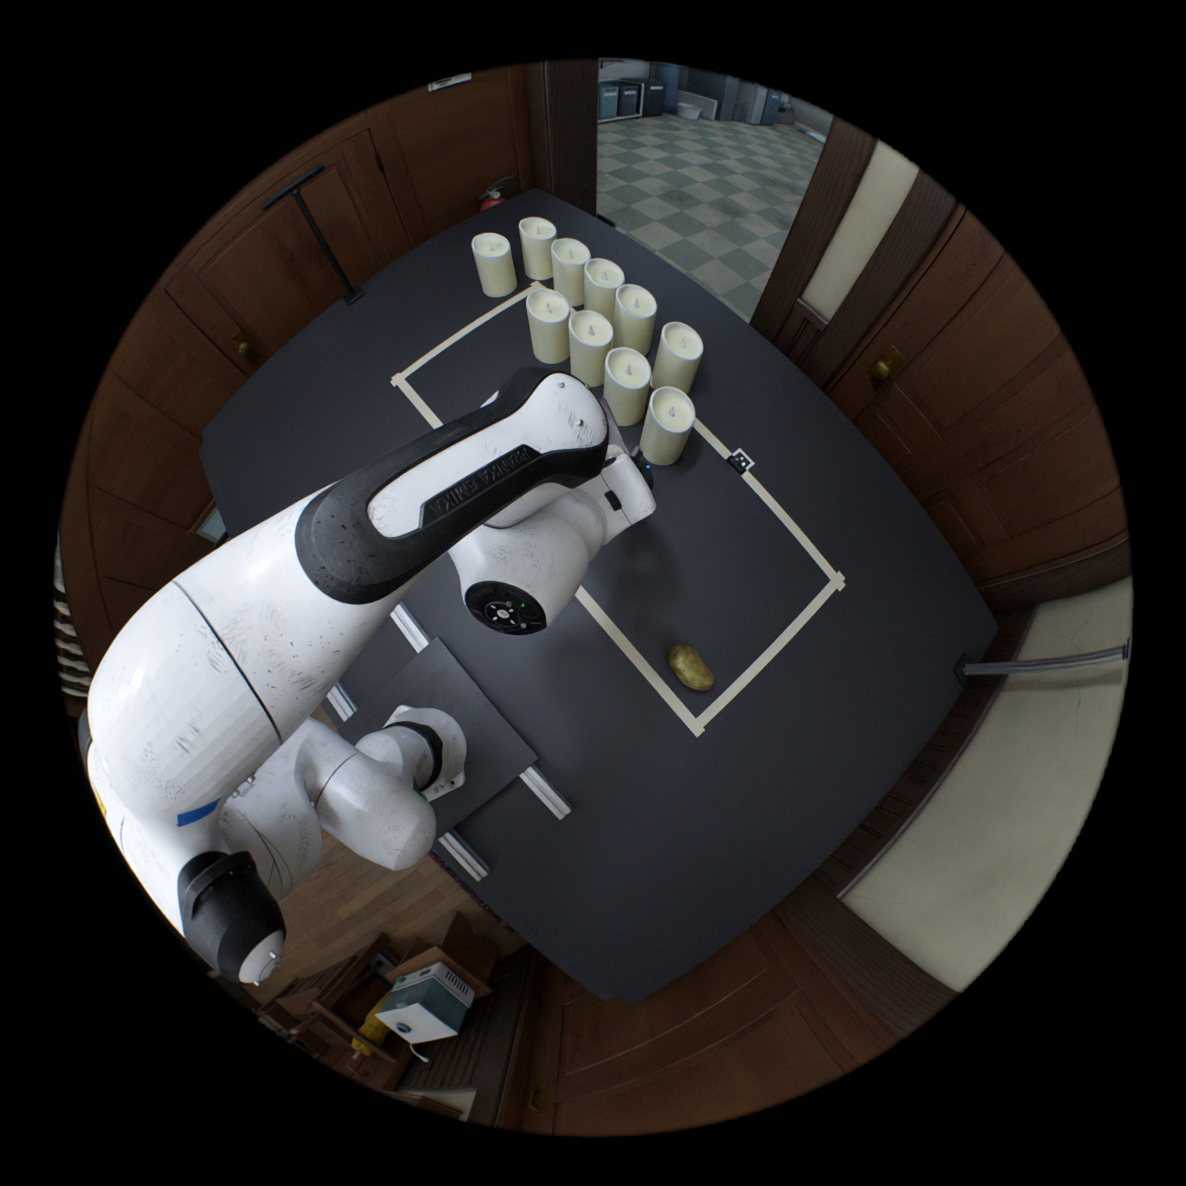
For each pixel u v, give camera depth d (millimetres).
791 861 797
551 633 862
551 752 830
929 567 886
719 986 783
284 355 962
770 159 2241
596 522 429
